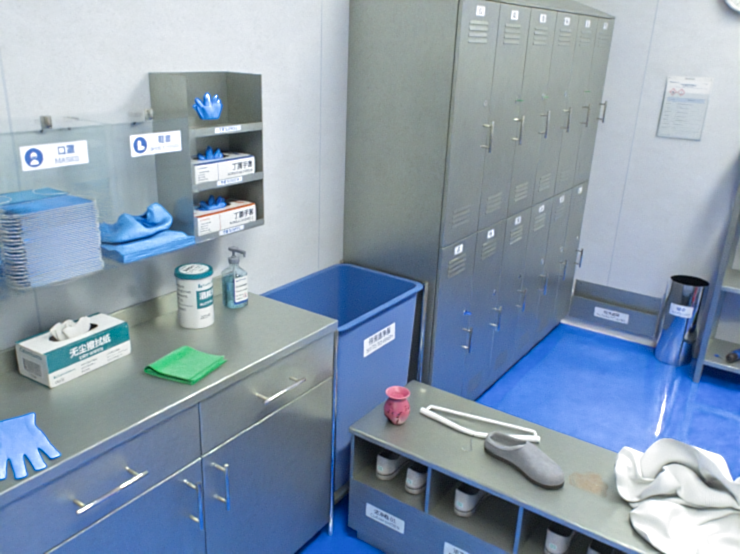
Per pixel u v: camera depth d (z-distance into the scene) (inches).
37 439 55.04
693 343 146.33
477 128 99.10
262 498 76.91
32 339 64.75
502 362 132.53
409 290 98.00
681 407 130.87
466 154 98.03
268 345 73.49
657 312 155.36
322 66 94.99
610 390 136.05
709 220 144.21
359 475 89.47
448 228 98.67
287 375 75.48
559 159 133.20
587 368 144.89
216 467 68.53
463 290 108.47
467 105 94.72
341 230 108.11
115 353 68.61
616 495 75.41
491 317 121.84
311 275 102.40
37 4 60.59
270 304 84.62
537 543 78.81
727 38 133.81
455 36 88.83
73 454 53.56
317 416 82.66
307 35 90.95
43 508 52.71
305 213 99.34
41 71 62.20
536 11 107.18
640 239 153.37
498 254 117.64
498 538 79.30
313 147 97.40
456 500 82.36
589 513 72.31
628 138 149.11
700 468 71.62
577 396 133.14
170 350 71.41
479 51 94.00
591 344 156.64
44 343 64.03
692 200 145.06
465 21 88.71
